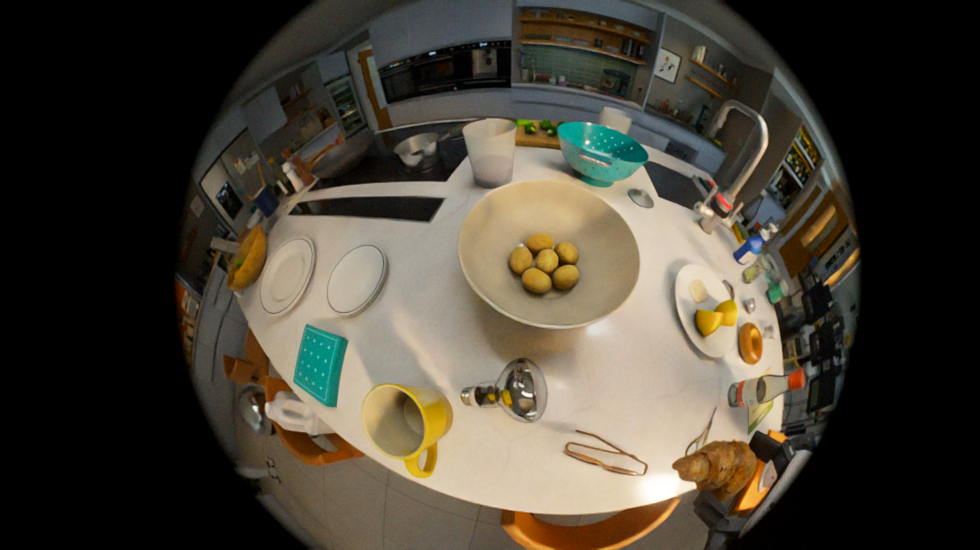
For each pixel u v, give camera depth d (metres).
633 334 0.279
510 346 0.273
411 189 0.458
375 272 0.306
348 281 0.298
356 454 0.320
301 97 1.036
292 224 0.431
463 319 0.291
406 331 0.278
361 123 2.286
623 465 0.177
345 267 0.312
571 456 0.189
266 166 0.880
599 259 0.312
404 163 0.465
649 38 0.791
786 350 0.294
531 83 1.536
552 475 0.179
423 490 0.653
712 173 1.744
